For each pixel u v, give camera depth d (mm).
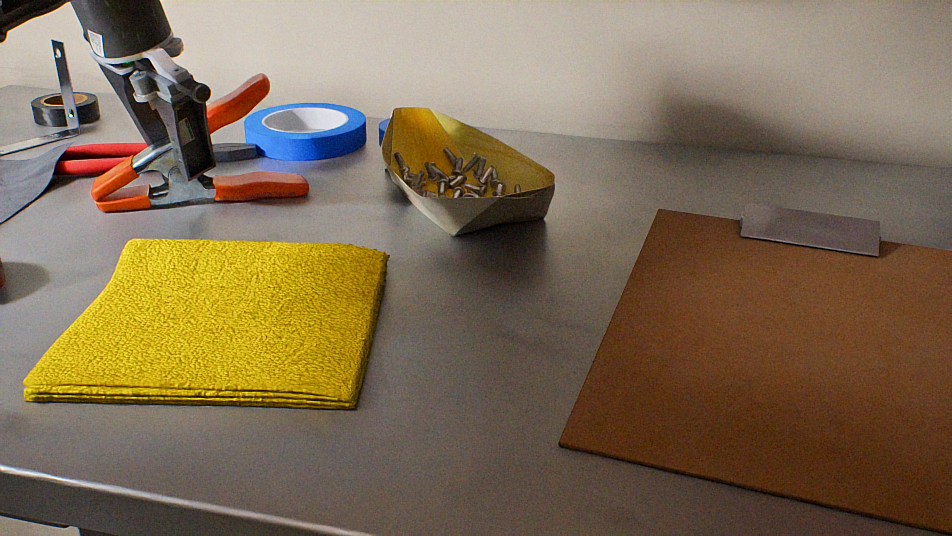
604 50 849
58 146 769
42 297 562
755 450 432
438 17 872
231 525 394
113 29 595
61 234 648
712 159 822
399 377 489
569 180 766
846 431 447
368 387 479
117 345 492
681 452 430
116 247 630
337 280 561
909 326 544
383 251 632
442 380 487
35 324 532
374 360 504
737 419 455
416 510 394
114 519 410
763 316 552
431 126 794
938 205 730
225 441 435
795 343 523
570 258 628
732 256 629
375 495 402
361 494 403
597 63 856
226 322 519
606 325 544
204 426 446
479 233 663
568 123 889
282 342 498
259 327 515
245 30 926
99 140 838
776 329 537
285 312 530
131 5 592
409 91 913
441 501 400
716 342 523
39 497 416
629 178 773
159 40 616
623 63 850
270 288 555
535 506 398
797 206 723
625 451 429
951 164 822
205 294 549
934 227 689
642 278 595
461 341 524
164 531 406
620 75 856
